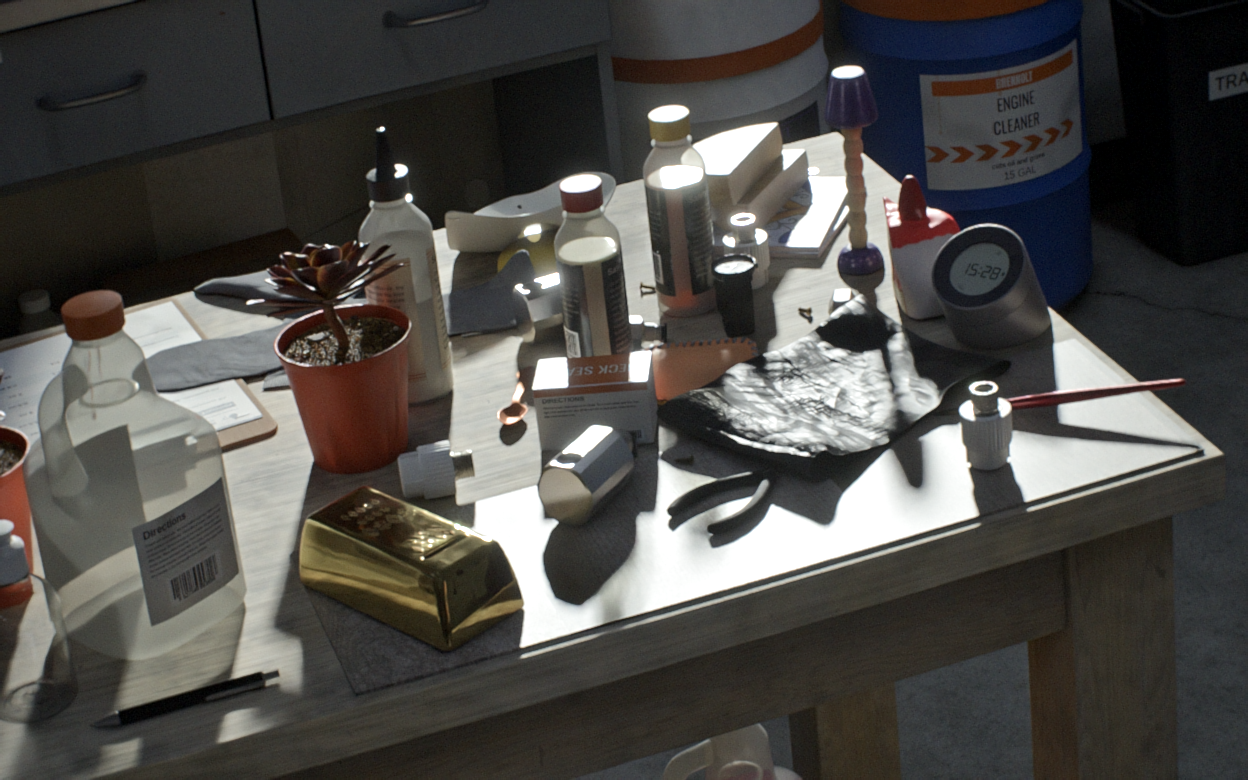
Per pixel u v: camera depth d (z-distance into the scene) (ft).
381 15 11.964
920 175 14.246
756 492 6.825
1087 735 7.061
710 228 7.794
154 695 6.377
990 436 6.777
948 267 7.433
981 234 7.450
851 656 6.780
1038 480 6.759
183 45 11.725
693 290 7.806
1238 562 12.275
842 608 6.564
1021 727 11.352
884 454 6.973
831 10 15.022
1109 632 6.970
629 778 11.379
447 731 6.488
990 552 6.646
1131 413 7.005
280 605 6.681
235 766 6.191
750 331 7.629
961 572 6.639
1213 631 11.802
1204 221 14.948
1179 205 14.888
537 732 6.568
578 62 12.752
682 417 7.143
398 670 6.337
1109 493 6.701
